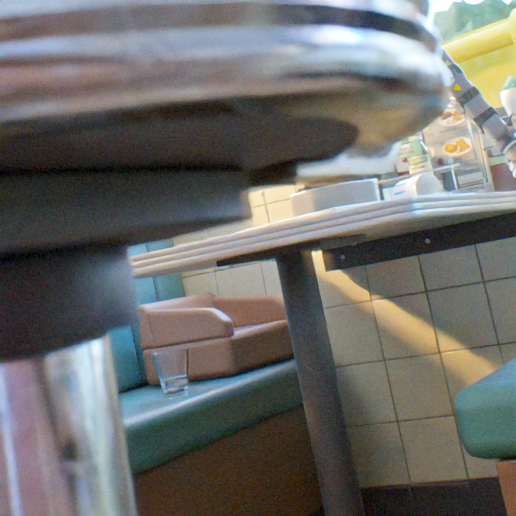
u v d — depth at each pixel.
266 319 2.814
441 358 2.709
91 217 0.355
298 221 1.714
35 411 0.370
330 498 1.896
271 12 0.284
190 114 0.293
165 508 2.101
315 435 1.924
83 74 0.254
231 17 0.276
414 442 2.721
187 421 2.159
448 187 2.558
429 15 0.381
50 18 0.256
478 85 3.288
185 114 0.292
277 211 2.991
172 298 2.998
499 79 3.230
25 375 0.373
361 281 2.840
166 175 0.394
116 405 0.398
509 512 1.504
